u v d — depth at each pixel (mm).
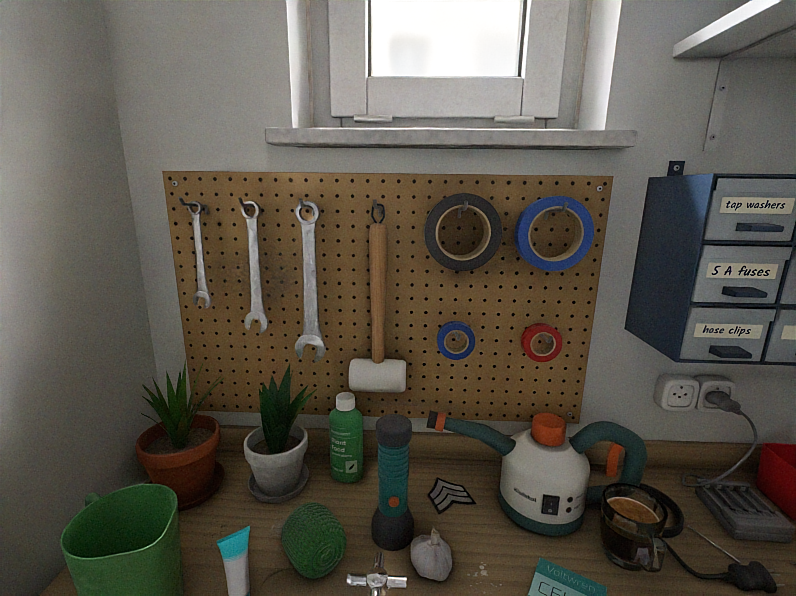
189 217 687
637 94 631
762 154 645
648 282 654
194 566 559
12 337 503
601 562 573
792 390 743
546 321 707
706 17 602
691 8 600
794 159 645
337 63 728
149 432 685
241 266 705
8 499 502
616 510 577
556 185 649
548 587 516
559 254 677
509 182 651
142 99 663
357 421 695
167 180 673
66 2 568
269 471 656
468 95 733
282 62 641
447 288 699
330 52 724
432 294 703
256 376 757
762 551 594
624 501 595
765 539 609
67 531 453
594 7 693
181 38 638
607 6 645
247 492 697
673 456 769
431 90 733
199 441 694
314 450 799
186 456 629
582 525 637
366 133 615
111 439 673
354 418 694
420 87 733
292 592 525
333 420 696
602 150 654
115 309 675
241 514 650
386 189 662
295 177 663
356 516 649
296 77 679
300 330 730
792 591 535
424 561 530
